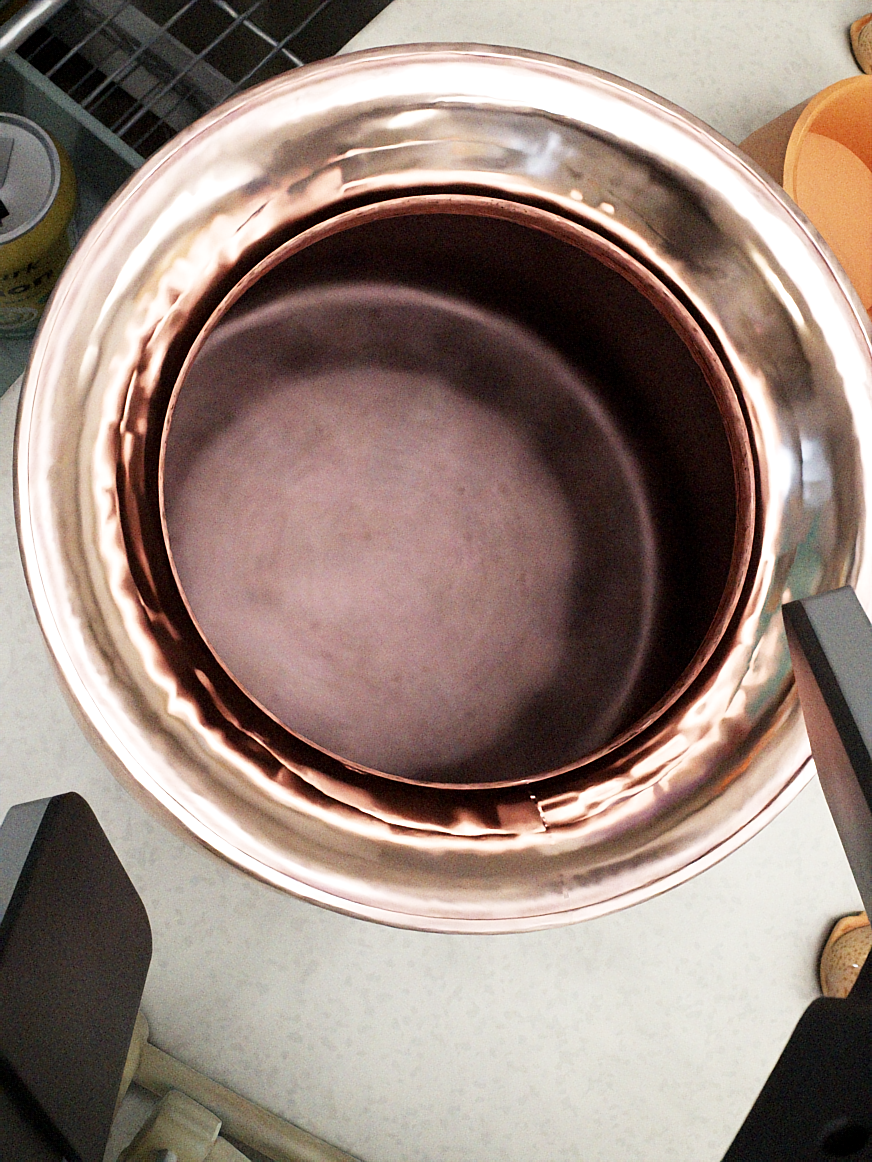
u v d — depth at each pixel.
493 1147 0.267
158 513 0.176
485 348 0.287
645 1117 0.273
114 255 0.168
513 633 0.279
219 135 0.172
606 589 0.285
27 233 0.493
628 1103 0.273
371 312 0.284
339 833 0.165
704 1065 0.277
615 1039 0.274
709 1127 0.275
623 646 0.284
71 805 0.137
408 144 0.181
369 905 0.163
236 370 0.277
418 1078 0.266
